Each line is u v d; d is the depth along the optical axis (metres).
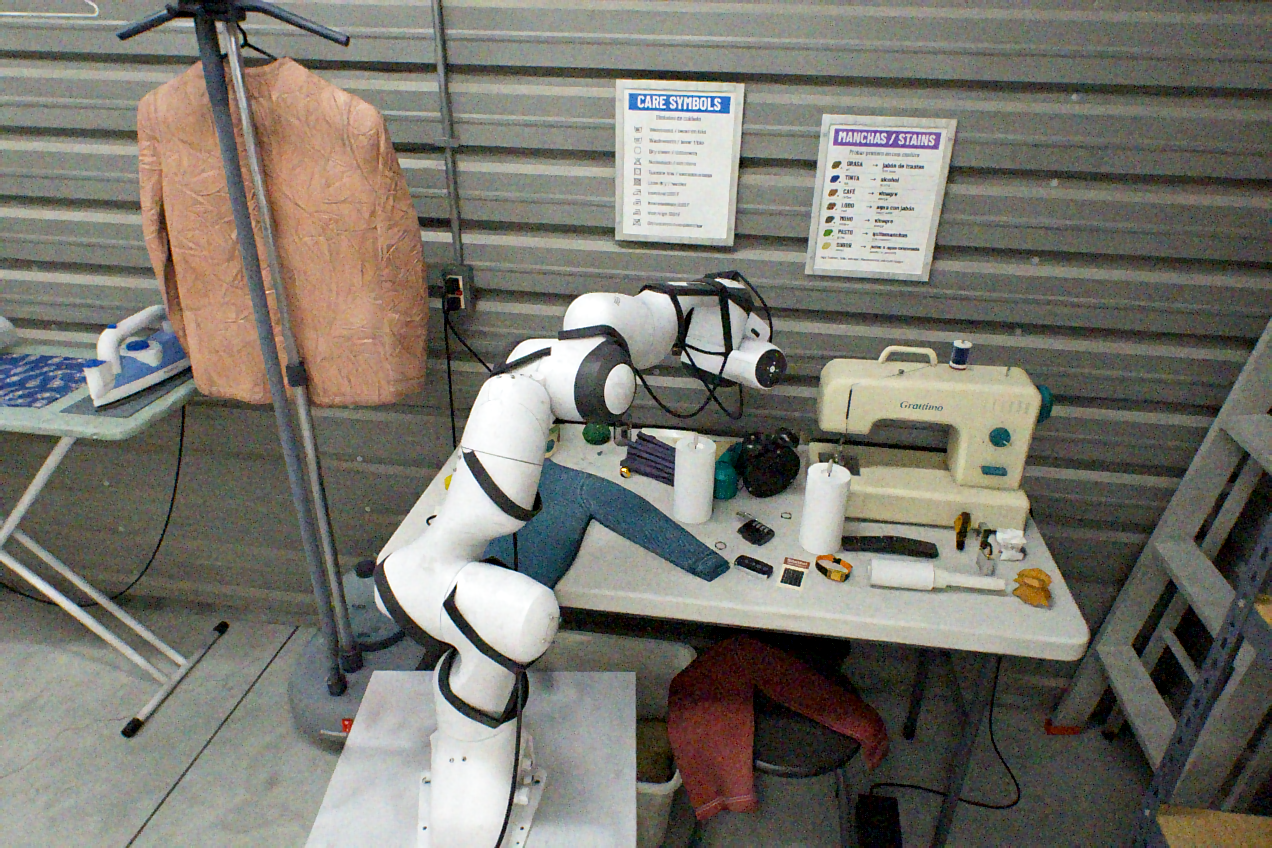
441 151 1.693
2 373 1.791
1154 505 1.809
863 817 1.762
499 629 0.970
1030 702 2.107
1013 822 1.814
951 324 1.709
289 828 1.764
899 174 1.566
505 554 1.397
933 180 1.563
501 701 1.077
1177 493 1.681
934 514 1.514
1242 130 1.458
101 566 2.385
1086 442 1.766
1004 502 1.485
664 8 1.504
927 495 1.501
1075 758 1.975
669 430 1.836
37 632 2.294
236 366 1.605
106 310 1.962
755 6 1.489
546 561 1.387
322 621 1.616
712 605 1.332
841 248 1.645
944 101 1.517
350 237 1.469
